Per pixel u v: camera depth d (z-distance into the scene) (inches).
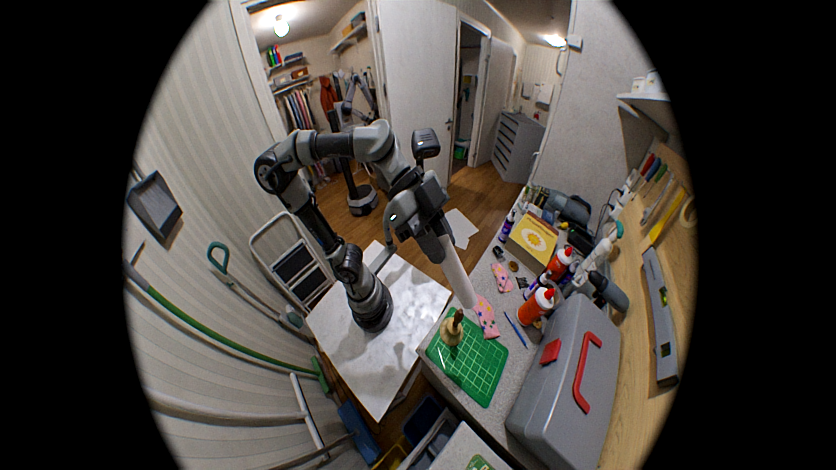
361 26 47.84
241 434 9.83
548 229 23.88
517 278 22.06
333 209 100.03
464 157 131.84
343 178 126.52
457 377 15.74
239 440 9.03
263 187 7.97
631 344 7.45
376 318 21.42
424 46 38.54
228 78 14.50
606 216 22.12
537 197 29.33
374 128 7.64
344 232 85.27
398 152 8.14
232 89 16.38
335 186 119.57
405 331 22.16
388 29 30.38
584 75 13.82
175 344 6.70
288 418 18.36
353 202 85.76
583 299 12.19
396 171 8.13
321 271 54.04
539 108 117.65
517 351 16.38
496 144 115.58
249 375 17.34
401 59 37.98
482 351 16.97
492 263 24.07
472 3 40.55
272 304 38.32
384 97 45.13
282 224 40.50
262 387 18.63
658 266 5.81
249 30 12.14
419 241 9.68
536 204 30.26
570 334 11.00
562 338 11.73
